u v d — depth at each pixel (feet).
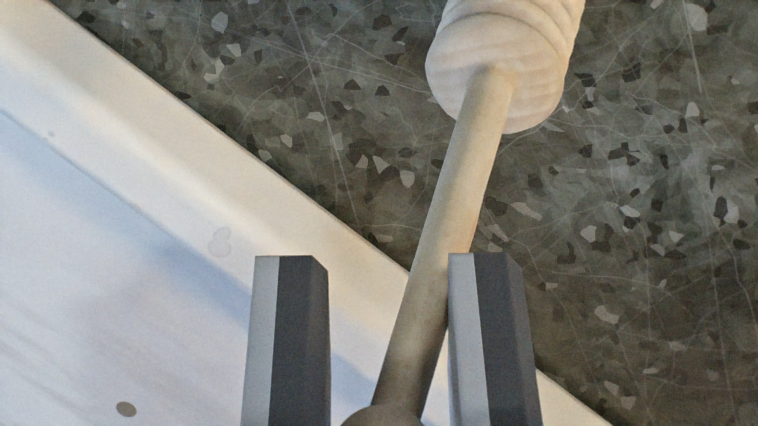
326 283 0.846
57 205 1.199
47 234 1.214
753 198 1.123
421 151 1.153
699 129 1.103
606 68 1.093
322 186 1.183
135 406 1.287
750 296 1.164
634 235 1.156
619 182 1.136
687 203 1.134
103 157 1.125
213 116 1.170
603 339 1.207
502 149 1.140
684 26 1.067
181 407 1.278
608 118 1.112
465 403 0.757
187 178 1.129
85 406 1.297
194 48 1.144
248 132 1.171
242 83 1.151
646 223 1.149
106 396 1.287
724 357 1.195
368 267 1.176
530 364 0.788
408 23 1.103
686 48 1.074
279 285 0.833
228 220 1.136
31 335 1.269
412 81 1.125
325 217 1.177
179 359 1.253
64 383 1.288
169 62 1.153
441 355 1.174
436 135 1.144
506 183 1.153
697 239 1.148
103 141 1.118
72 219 1.203
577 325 1.204
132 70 1.146
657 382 1.217
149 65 1.158
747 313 1.172
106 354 1.264
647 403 1.229
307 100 1.148
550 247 1.174
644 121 1.108
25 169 1.187
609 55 1.087
